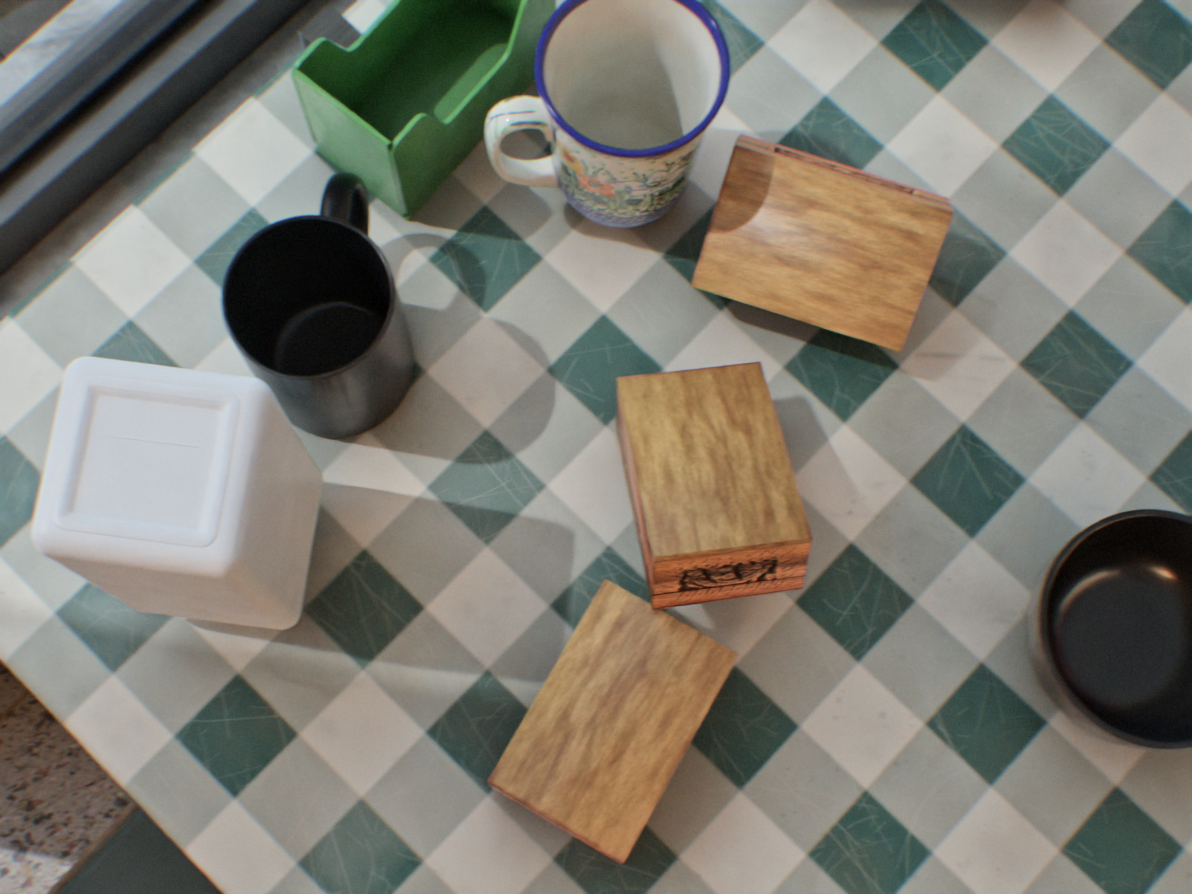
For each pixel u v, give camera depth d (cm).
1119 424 77.8
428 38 81.6
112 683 74.2
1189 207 80.5
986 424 77.7
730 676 74.7
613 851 68.2
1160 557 74.2
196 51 103.1
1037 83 82.0
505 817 73.0
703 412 72.2
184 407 59.4
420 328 78.4
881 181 74.4
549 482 76.7
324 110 73.6
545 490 76.6
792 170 72.2
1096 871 72.9
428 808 73.1
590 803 68.8
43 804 146.9
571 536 76.1
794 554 68.3
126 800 147.1
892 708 74.4
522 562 75.8
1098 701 73.7
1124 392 78.2
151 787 73.1
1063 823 73.3
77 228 105.5
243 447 59.0
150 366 59.9
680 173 72.9
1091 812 73.5
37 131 100.4
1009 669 74.9
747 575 69.4
